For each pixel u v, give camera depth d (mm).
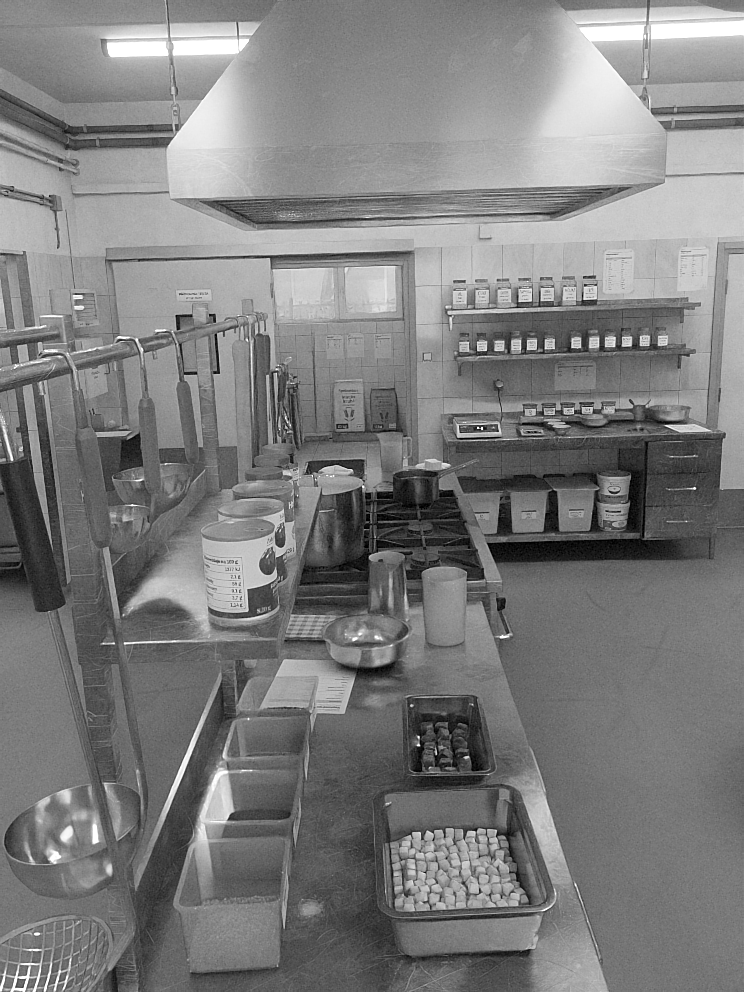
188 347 6157
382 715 2020
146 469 1163
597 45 4765
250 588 1139
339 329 10652
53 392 1018
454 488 4133
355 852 1534
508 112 2366
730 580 5384
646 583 5374
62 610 5224
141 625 1147
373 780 1755
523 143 2384
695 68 5371
